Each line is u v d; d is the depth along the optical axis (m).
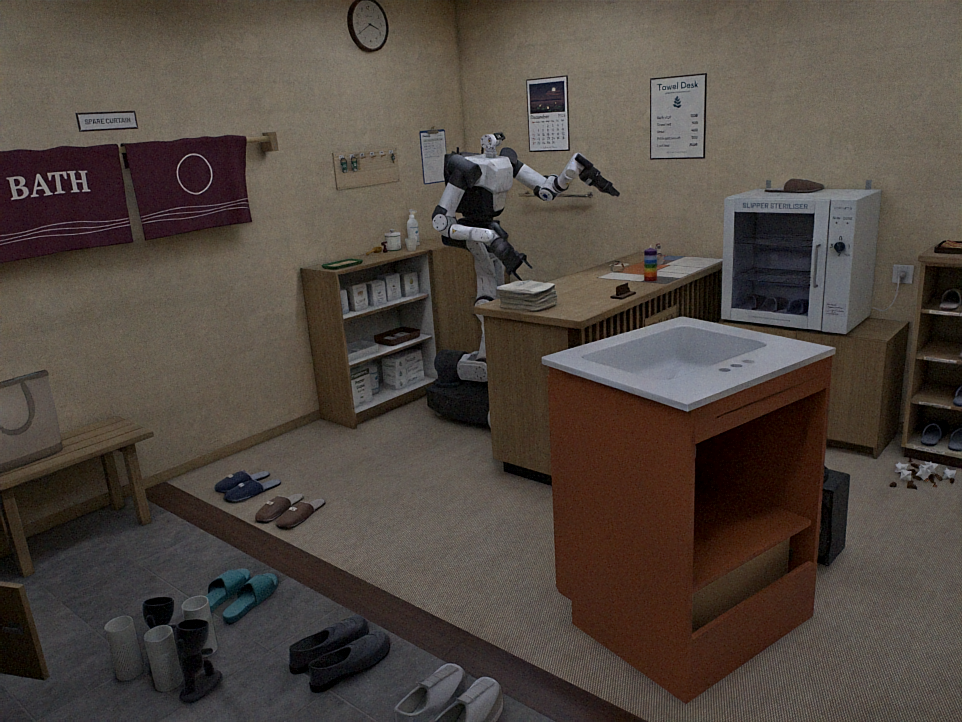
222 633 2.582
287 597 2.757
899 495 3.163
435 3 4.636
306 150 4.096
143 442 3.648
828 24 3.460
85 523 3.399
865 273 3.491
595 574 2.344
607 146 4.345
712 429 1.943
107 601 2.808
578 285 3.661
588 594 2.397
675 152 4.086
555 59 4.411
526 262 3.561
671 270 3.845
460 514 3.252
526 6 4.441
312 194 4.166
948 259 3.126
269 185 3.957
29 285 3.173
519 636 2.465
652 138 4.150
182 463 3.811
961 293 3.274
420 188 4.768
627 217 4.384
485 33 4.676
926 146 3.341
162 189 3.454
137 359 3.566
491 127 4.838
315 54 4.050
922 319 3.316
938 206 3.373
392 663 2.382
